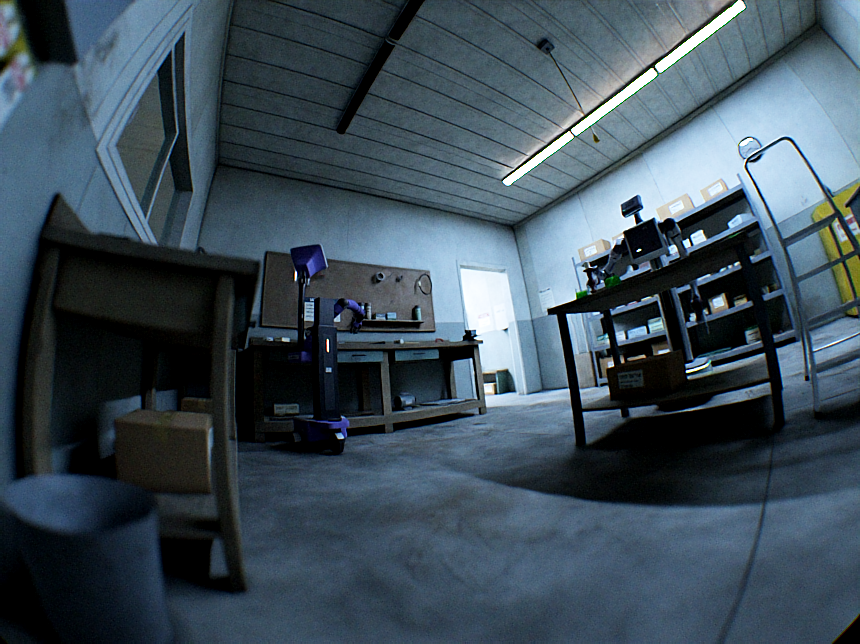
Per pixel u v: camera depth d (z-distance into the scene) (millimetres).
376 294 3849
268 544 629
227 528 452
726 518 368
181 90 1445
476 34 2337
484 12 2135
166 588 295
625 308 3337
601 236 4241
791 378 970
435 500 1039
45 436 329
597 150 3878
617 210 4061
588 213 4492
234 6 1817
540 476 1128
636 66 2572
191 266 676
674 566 311
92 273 542
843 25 997
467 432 2367
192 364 2471
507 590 421
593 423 1833
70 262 512
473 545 655
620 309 3393
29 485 185
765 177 2282
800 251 1869
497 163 4031
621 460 1044
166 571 355
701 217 2973
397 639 292
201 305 681
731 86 2602
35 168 405
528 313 5140
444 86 2848
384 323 3737
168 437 653
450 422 2955
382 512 942
